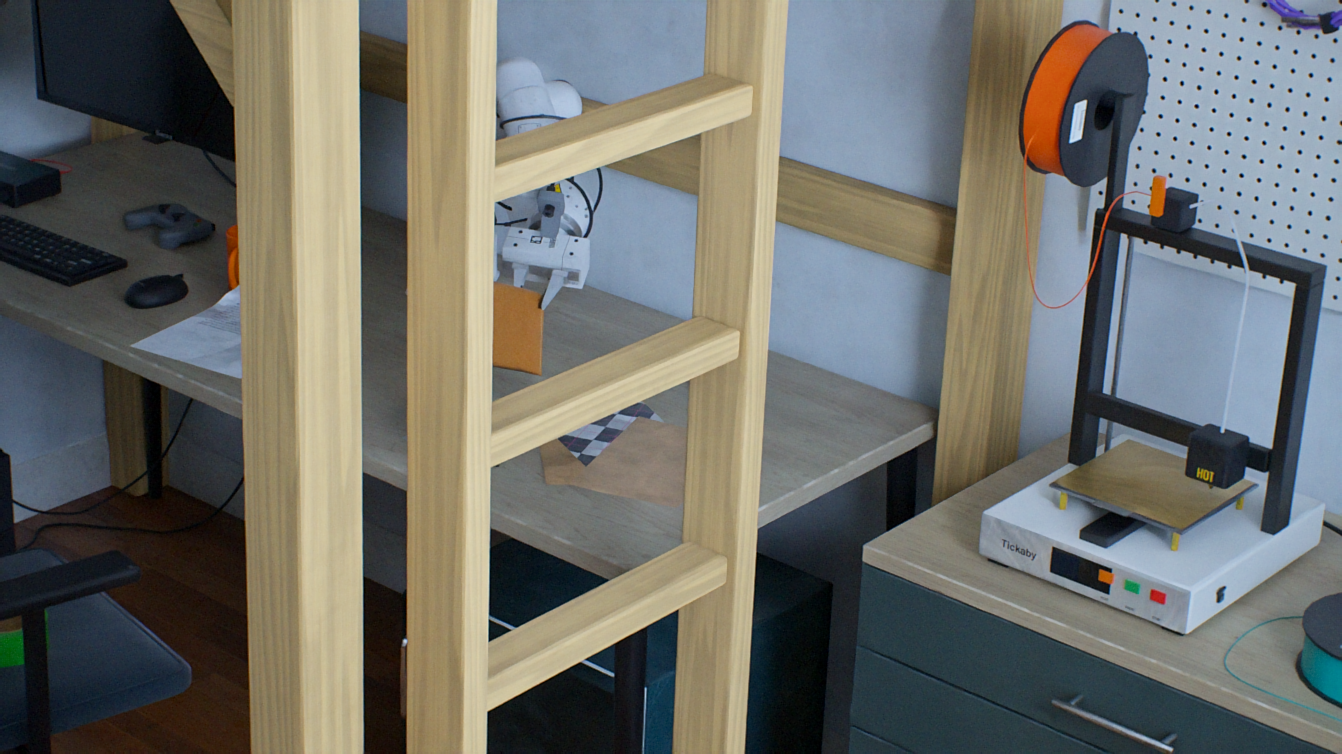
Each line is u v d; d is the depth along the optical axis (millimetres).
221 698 4507
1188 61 3480
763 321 3034
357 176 2638
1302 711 3059
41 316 4092
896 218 3842
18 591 3398
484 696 2831
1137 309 3669
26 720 3558
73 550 4977
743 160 2953
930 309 3903
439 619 2795
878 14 3813
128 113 4402
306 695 2805
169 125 4351
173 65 4302
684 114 2828
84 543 5004
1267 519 3309
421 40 2564
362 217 4545
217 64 2620
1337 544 3455
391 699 4523
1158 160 3552
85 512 4906
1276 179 3446
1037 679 3275
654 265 4240
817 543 4182
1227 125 3470
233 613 4778
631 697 3509
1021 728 3314
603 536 3479
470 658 2794
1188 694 3136
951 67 3756
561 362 4002
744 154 2950
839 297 4010
